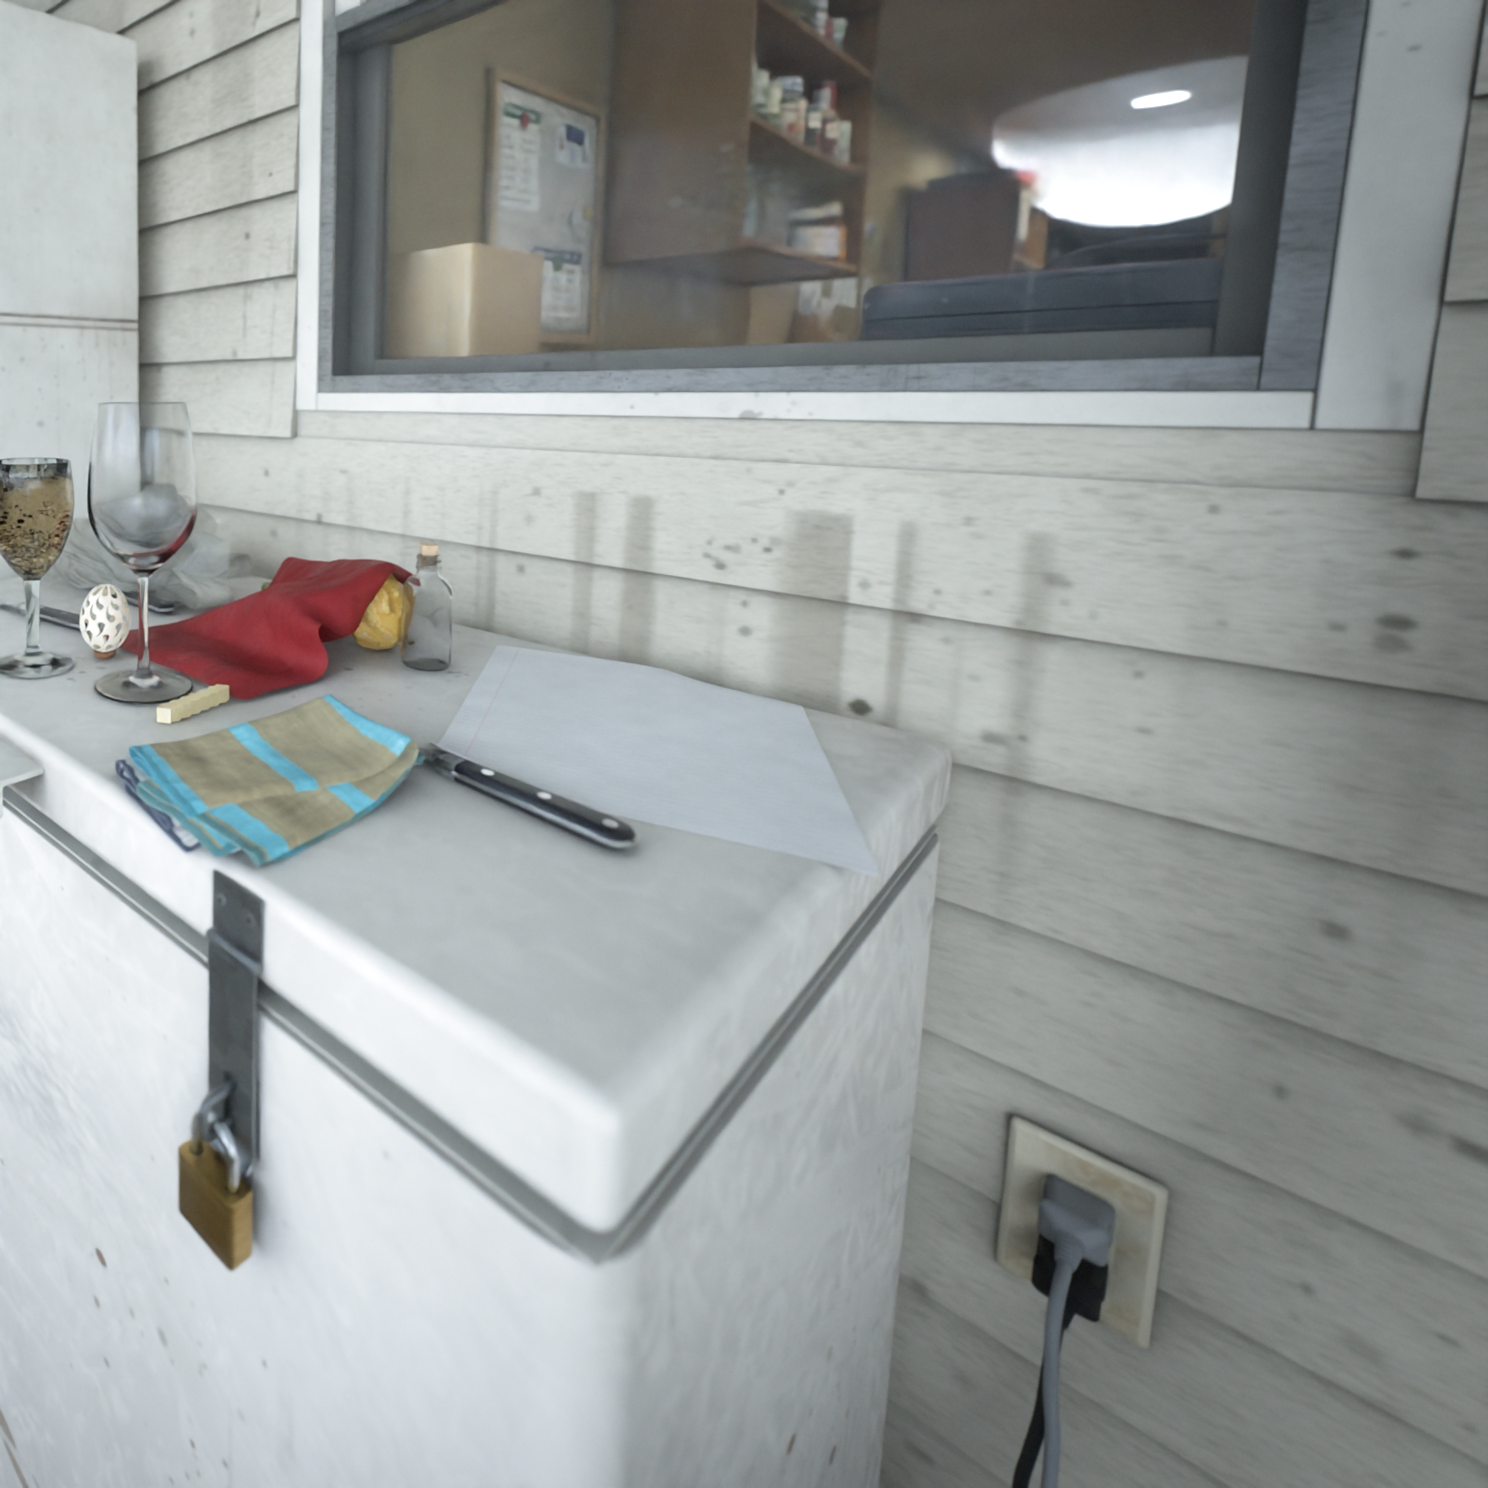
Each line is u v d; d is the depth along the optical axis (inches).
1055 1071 22.62
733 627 28.10
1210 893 20.45
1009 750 22.93
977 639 23.49
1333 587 18.76
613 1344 11.37
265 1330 16.17
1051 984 22.73
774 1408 16.18
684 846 16.82
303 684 26.19
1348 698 18.79
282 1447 16.00
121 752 21.38
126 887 19.59
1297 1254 19.78
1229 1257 20.54
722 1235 13.48
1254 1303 20.23
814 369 26.10
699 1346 13.23
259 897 15.58
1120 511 21.25
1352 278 18.41
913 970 20.76
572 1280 11.32
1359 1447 19.28
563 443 32.44
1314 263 18.84
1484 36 16.89
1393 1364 18.76
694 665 28.97
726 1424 14.40
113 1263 20.51
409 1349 13.41
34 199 44.52
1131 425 21.05
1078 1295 21.31
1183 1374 21.28
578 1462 11.55
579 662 28.01
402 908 14.89
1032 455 22.53
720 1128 13.19
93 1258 21.27
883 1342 22.16
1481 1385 17.93
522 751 21.21
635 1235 11.53
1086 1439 22.77
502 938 14.06
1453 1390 18.18
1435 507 17.81
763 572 27.15
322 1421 15.09
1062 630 21.99
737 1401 14.69
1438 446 17.58
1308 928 19.34
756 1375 15.27
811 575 26.16
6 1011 24.34
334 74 39.82
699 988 12.89
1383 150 18.00
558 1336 11.47
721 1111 13.49
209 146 46.74
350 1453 14.60
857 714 25.49
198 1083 17.33
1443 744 17.86
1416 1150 18.40
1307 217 18.88
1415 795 18.10
